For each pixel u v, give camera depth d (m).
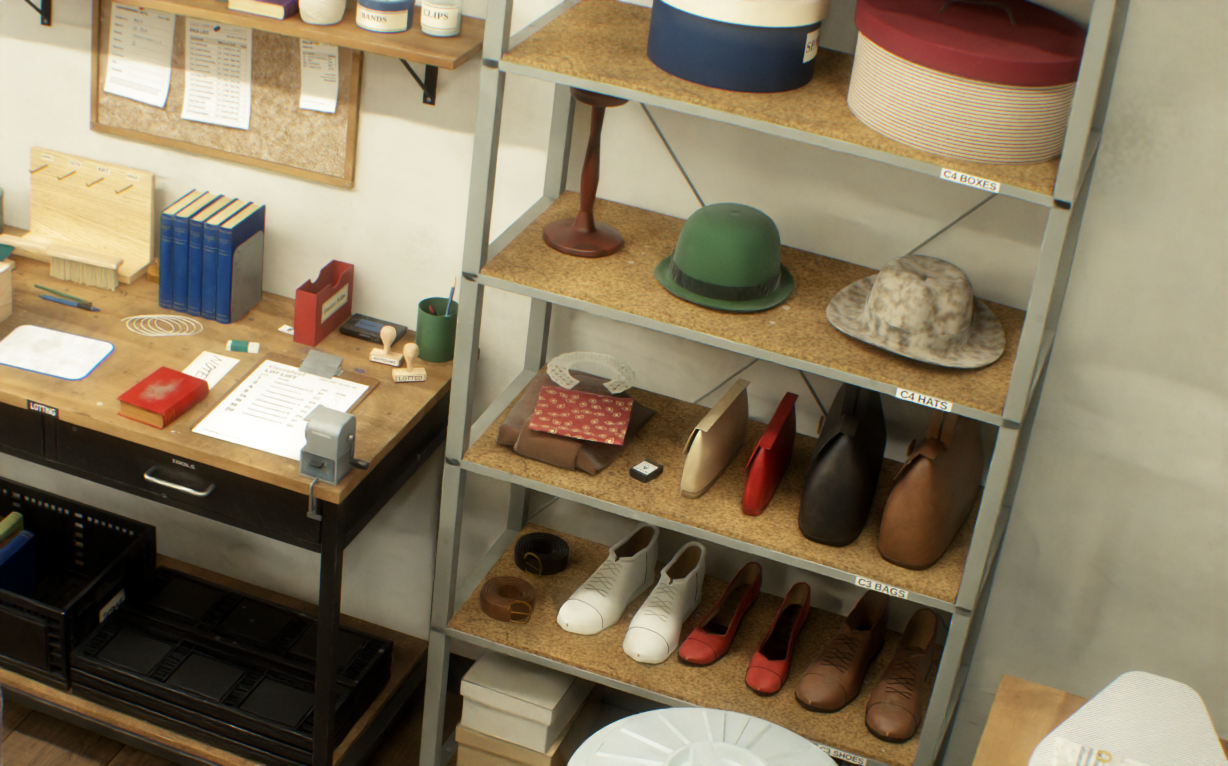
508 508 4.060
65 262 3.922
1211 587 3.569
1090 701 2.839
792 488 3.527
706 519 3.412
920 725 3.587
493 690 3.801
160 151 3.938
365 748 3.946
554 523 4.037
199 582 4.147
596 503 3.452
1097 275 3.363
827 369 3.167
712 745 3.323
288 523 3.479
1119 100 3.194
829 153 3.438
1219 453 3.436
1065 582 3.680
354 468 3.450
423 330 3.763
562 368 3.662
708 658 3.664
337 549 3.475
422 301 3.785
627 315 3.250
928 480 3.265
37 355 3.667
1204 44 3.089
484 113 3.161
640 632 3.667
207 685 3.863
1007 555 3.698
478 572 3.867
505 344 3.872
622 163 3.593
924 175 3.393
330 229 3.886
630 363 3.793
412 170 3.755
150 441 3.480
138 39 3.813
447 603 3.678
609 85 3.060
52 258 3.919
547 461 3.494
